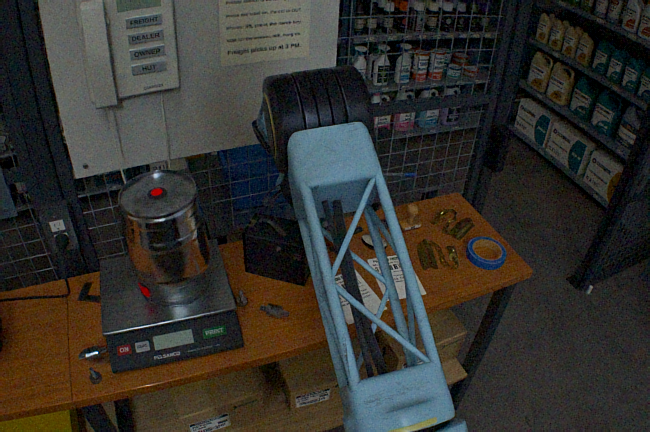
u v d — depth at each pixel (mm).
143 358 955
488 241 1300
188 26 928
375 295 1160
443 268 1242
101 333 1023
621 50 2683
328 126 508
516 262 1267
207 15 929
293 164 497
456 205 1460
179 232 916
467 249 1278
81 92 917
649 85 2386
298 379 1386
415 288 448
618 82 2614
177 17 907
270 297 1144
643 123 1844
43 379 907
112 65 875
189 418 1223
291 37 1027
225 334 1014
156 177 982
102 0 772
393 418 391
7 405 842
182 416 1209
